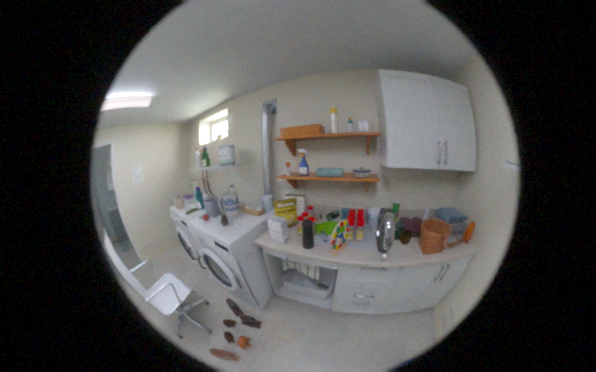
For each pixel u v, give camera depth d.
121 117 0.536
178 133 1.860
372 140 1.098
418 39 0.375
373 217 0.987
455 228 0.597
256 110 1.435
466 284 0.301
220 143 1.734
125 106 0.417
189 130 2.049
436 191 0.939
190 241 1.112
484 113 0.325
